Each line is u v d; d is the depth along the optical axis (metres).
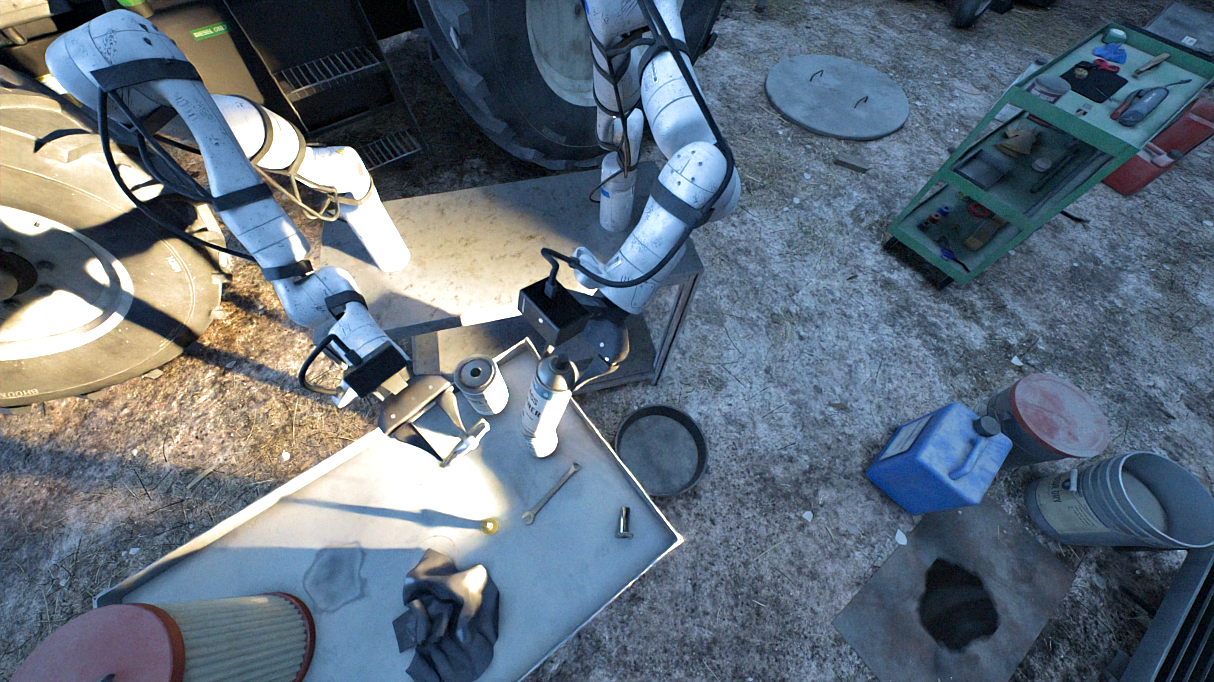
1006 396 1.508
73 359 1.515
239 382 1.823
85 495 1.584
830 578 1.505
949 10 3.673
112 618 0.490
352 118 1.844
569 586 0.771
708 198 0.439
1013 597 1.482
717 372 1.895
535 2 1.688
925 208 2.250
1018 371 1.929
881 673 1.369
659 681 1.352
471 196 1.246
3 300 1.350
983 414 1.586
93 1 1.457
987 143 1.972
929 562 1.532
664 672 1.364
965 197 2.271
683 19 2.049
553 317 0.412
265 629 0.629
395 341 1.938
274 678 0.628
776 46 3.289
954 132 2.803
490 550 0.797
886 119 2.787
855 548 1.550
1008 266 2.238
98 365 1.566
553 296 0.424
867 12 3.610
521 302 0.432
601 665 1.369
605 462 0.882
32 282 1.359
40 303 1.418
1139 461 1.422
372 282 1.087
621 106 0.697
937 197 2.294
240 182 0.517
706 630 1.422
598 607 0.756
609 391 1.839
